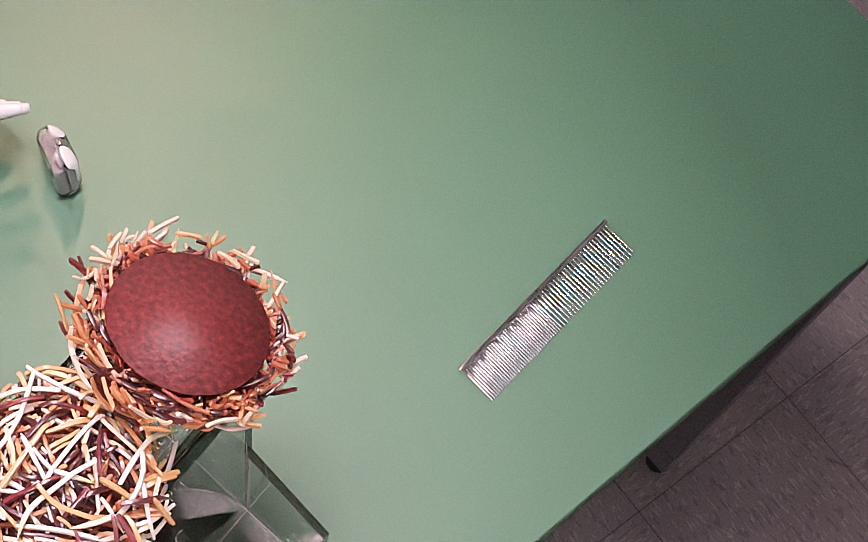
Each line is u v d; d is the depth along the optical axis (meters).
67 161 1.005
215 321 0.686
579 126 1.050
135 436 0.679
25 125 1.074
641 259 1.006
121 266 0.699
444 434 0.963
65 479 0.651
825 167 1.027
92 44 1.099
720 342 0.979
